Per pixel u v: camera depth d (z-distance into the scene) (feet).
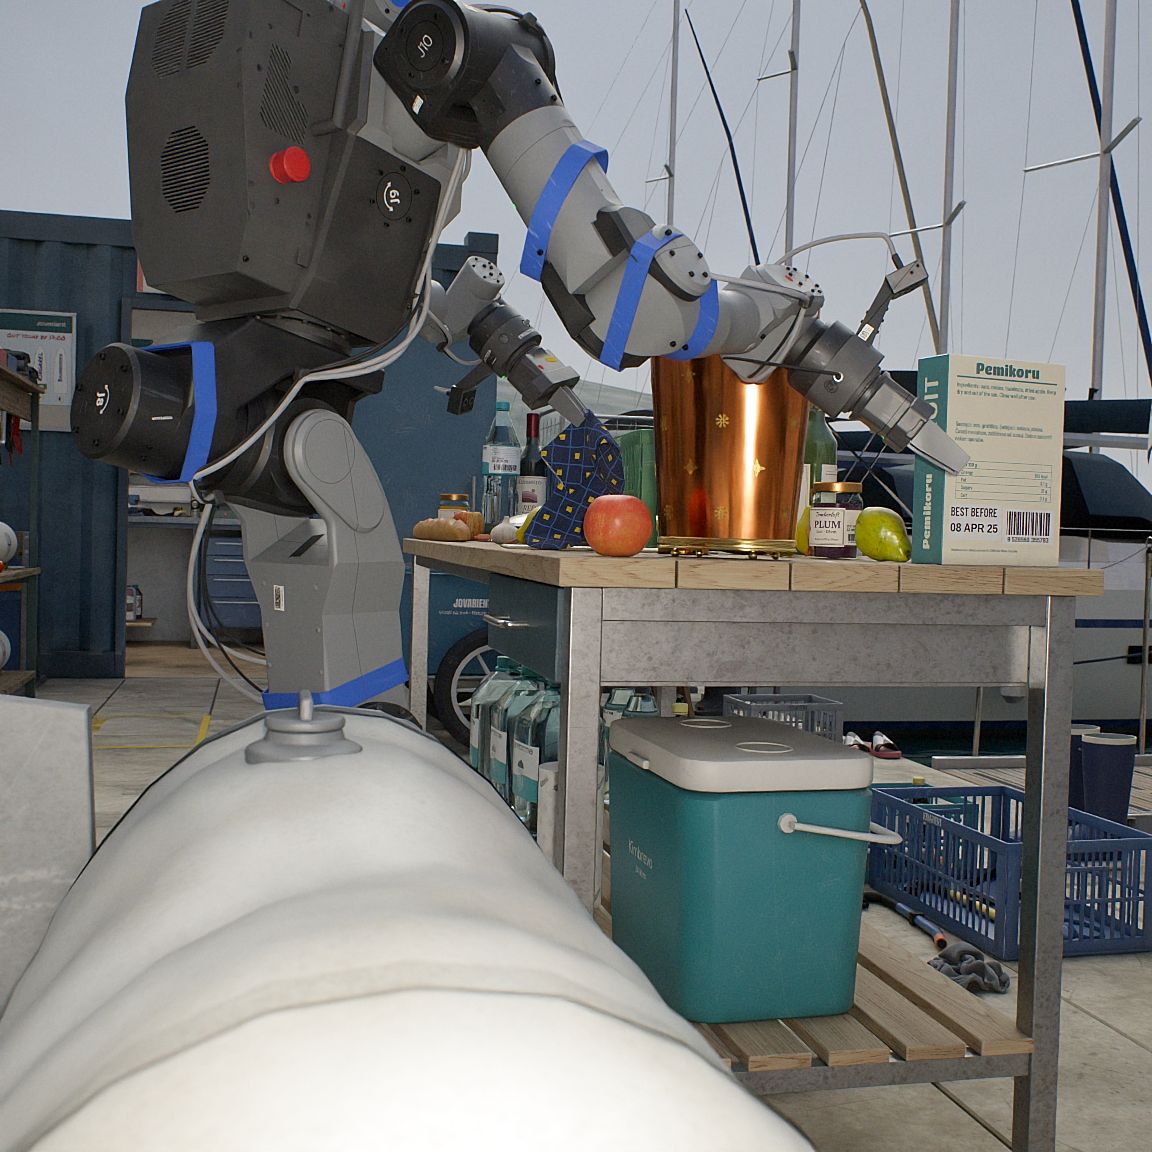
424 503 24.529
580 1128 1.093
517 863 2.537
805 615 5.332
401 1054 1.175
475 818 2.555
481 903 1.947
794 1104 6.834
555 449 6.544
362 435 24.474
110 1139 1.161
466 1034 1.223
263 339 4.309
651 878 6.022
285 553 4.775
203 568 4.554
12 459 23.717
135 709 20.299
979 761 17.168
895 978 6.326
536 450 10.377
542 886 2.493
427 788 2.567
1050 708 5.575
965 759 17.122
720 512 5.441
